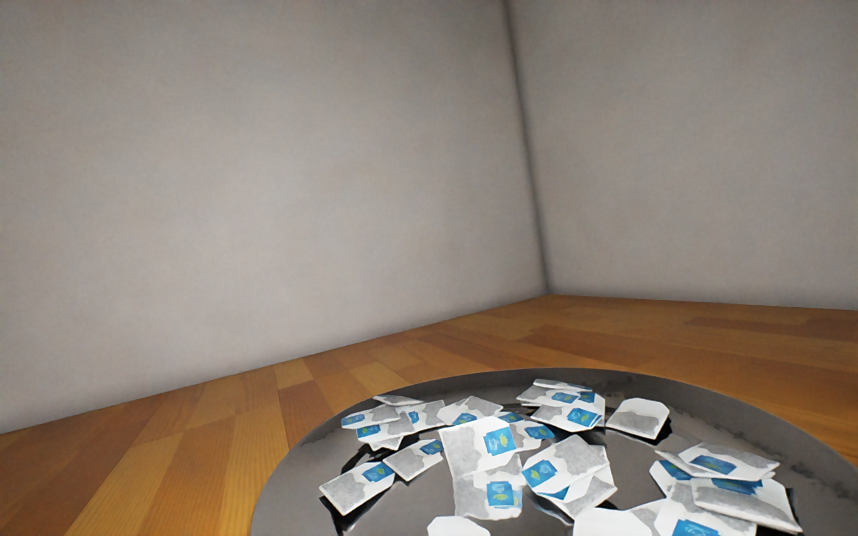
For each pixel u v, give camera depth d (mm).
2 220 603
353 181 902
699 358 482
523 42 1160
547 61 1083
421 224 985
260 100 812
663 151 819
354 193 901
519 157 1179
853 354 428
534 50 1123
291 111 842
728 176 716
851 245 580
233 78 789
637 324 686
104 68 683
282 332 797
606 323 726
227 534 276
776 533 204
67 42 660
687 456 251
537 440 333
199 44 762
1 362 591
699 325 625
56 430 564
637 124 865
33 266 617
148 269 692
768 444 270
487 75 1140
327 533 255
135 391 669
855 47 552
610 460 292
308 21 878
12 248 607
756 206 682
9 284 602
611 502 247
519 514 247
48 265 626
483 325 869
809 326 542
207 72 765
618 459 292
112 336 659
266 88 820
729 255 731
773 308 662
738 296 725
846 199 579
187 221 728
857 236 574
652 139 838
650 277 882
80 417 611
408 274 955
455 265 1028
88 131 665
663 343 561
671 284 840
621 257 945
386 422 354
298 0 870
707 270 769
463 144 1074
